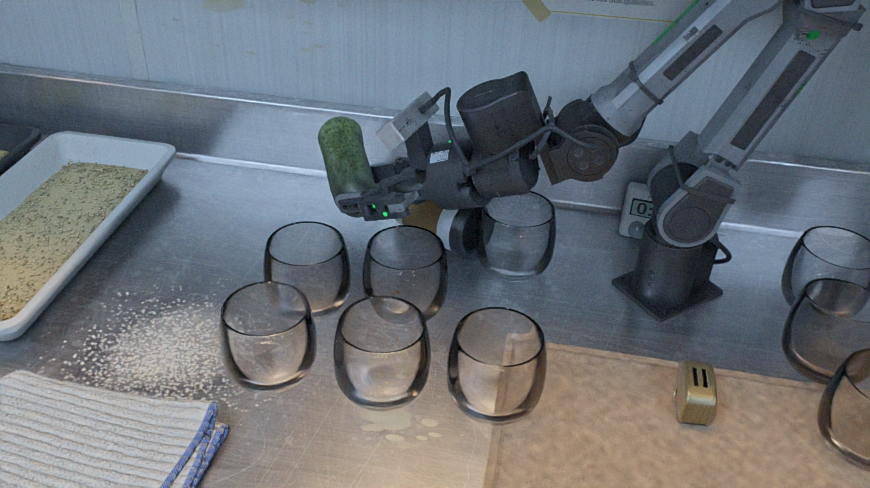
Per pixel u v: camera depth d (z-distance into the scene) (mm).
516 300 901
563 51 986
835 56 929
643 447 730
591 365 813
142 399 739
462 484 697
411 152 872
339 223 1012
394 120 830
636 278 901
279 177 1096
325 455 717
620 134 791
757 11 705
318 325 856
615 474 704
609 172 1022
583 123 783
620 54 974
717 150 787
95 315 857
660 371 809
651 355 836
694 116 1002
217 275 919
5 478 663
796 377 817
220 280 912
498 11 972
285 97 1069
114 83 1086
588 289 921
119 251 950
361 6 1001
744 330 872
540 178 1046
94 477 666
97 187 1038
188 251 954
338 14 1012
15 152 1049
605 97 775
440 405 770
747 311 899
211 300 884
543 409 763
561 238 1001
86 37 1099
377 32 1016
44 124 1146
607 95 775
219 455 714
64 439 697
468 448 729
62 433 703
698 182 789
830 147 992
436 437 738
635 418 758
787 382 805
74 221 975
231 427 740
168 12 1055
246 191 1065
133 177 1063
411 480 699
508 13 971
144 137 1127
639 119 776
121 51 1101
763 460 722
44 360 801
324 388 783
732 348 849
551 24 969
